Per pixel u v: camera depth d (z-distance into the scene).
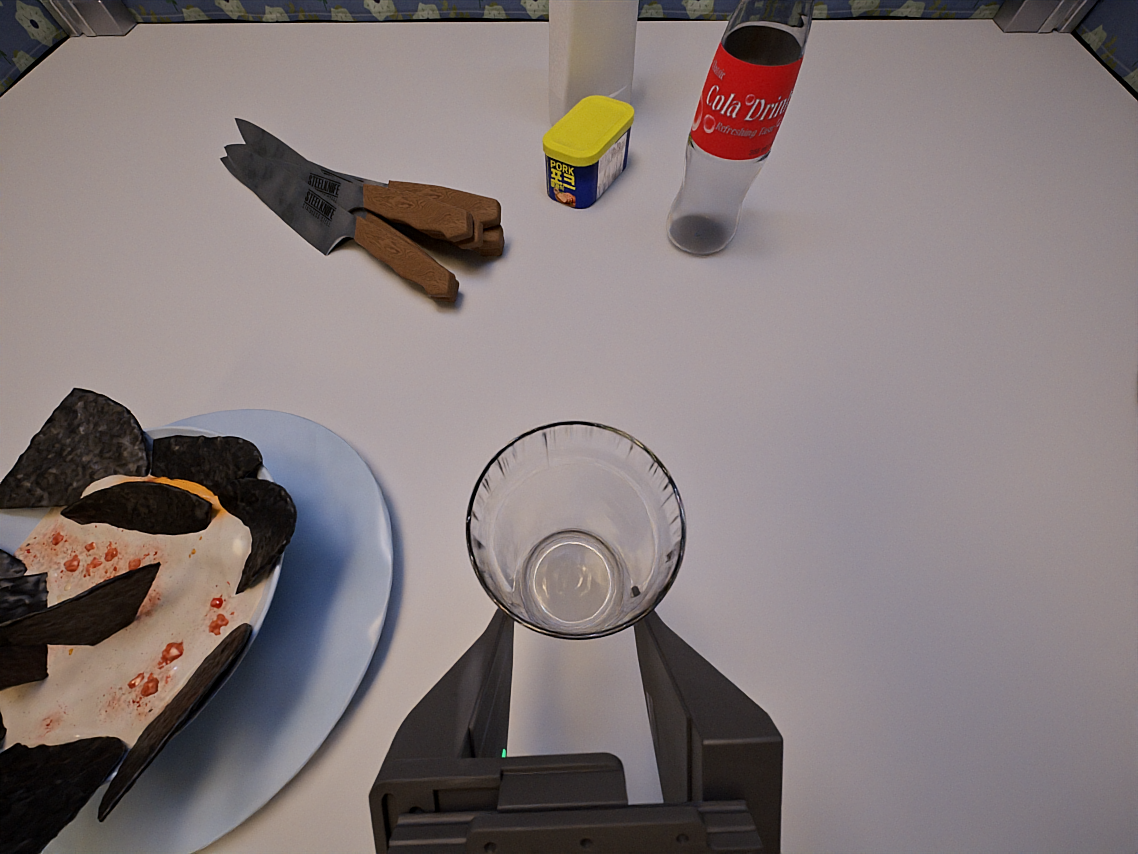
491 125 0.468
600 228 0.390
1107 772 0.208
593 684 0.230
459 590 0.253
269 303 0.359
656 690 0.145
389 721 0.225
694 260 0.369
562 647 0.238
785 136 0.446
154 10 0.590
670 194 0.409
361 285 0.365
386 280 0.367
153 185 0.434
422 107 0.487
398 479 0.285
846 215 0.390
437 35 0.564
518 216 0.400
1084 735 0.215
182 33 0.584
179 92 0.515
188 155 0.456
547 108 0.480
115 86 0.524
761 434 0.294
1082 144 0.428
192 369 0.330
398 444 0.297
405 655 0.238
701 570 0.255
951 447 0.286
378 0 0.569
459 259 0.376
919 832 0.200
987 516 0.265
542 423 0.302
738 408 0.303
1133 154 0.420
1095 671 0.227
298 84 0.516
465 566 0.259
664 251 0.375
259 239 0.394
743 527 0.266
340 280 0.368
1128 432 0.288
